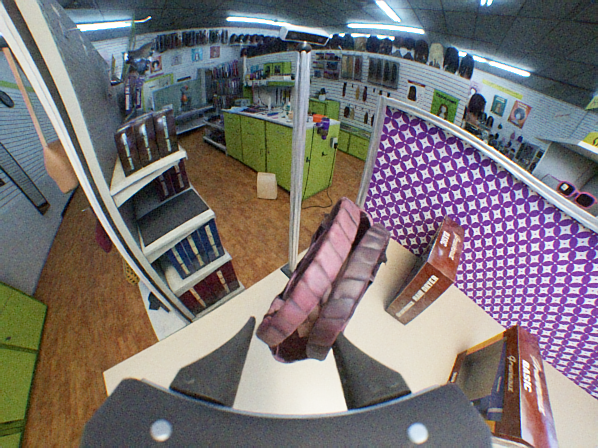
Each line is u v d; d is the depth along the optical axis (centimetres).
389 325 53.9
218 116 355.7
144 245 68.5
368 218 22.7
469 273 55.1
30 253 90.5
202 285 106.8
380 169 73.0
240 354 7.5
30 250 91.6
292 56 351.4
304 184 224.9
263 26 410.4
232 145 293.6
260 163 257.1
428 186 59.7
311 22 367.4
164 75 349.3
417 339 48.5
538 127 217.7
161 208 87.2
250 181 267.7
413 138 55.9
